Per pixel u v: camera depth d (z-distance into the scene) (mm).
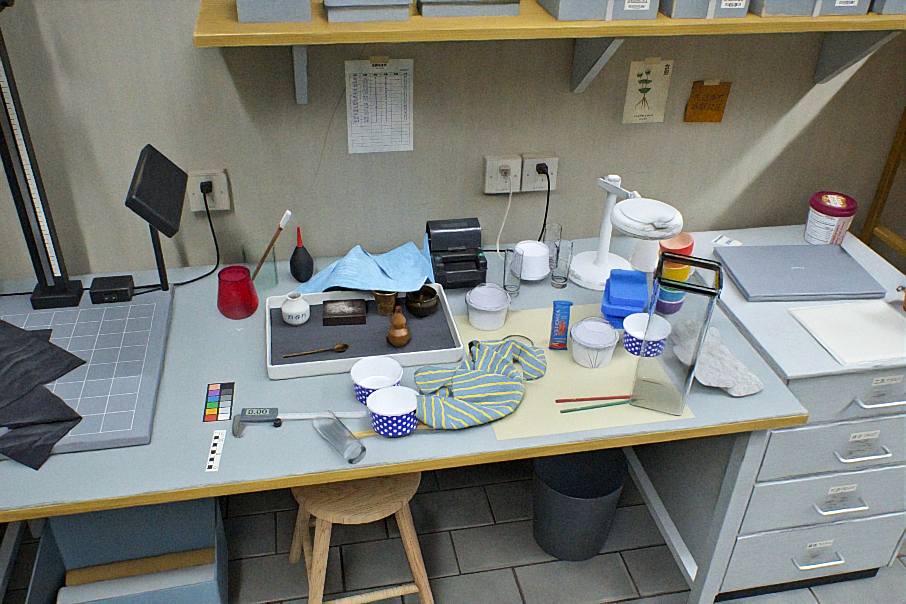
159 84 1670
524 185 1929
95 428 1382
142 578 1949
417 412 1397
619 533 2230
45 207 1587
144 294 1737
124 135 1712
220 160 1783
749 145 2033
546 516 2079
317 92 1744
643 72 1863
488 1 1537
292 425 1438
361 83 1747
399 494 1724
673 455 2151
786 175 2105
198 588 1798
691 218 2120
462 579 2087
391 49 1725
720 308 1842
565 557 2131
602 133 1933
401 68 1747
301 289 1812
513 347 1588
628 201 1579
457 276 1787
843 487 1857
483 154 1901
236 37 1402
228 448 1384
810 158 2091
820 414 1702
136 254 1865
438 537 2200
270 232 1902
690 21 1567
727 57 1889
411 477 1767
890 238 2153
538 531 2151
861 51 1789
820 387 1656
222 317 1715
